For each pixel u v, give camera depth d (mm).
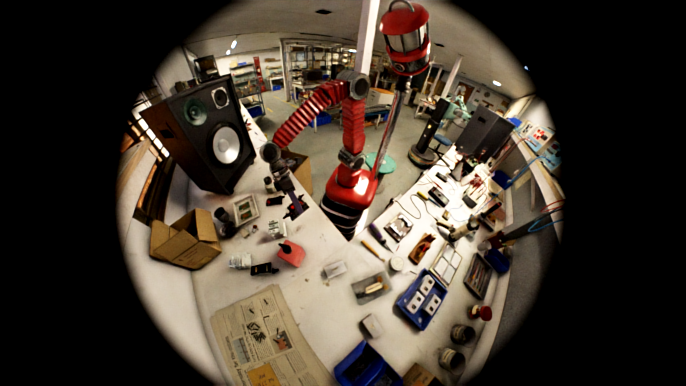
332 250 637
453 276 536
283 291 500
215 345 304
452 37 1139
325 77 4360
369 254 635
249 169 941
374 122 3190
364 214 1550
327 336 405
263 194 807
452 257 601
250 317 406
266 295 474
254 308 432
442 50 1957
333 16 1353
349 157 712
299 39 3062
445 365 283
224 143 653
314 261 597
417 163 2379
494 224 728
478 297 467
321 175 2107
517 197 804
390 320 449
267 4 816
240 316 399
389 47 312
